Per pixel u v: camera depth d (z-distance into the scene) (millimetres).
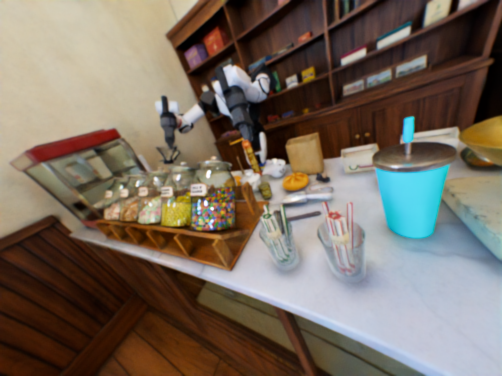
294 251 456
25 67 1191
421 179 314
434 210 349
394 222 391
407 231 383
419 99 1332
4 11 1179
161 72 1878
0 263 1068
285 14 1624
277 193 723
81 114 1345
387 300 315
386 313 302
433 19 1226
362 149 654
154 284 990
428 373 263
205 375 1072
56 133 1242
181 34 1880
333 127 1647
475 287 303
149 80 1766
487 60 1152
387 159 344
